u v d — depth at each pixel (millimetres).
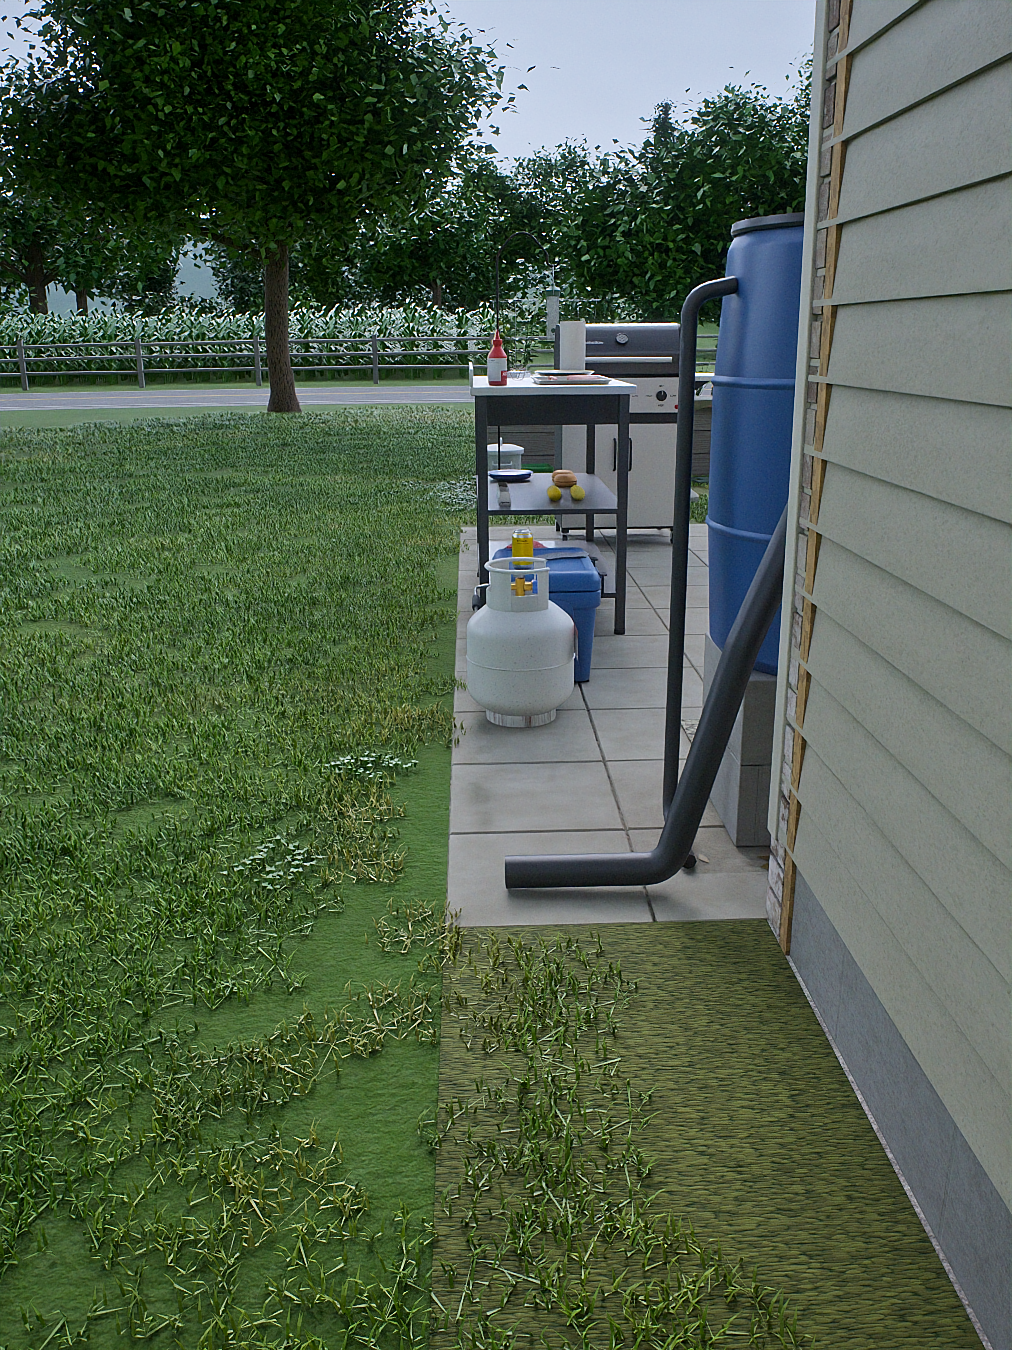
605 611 4452
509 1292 1265
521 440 8577
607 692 3439
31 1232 1345
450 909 2140
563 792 2687
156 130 13647
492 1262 1308
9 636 4144
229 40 13905
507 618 3036
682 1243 1335
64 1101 1584
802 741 1844
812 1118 1549
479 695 3110
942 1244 1313
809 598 1783
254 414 16424
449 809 2611
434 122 14858
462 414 15614
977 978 1212
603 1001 1835
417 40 15119
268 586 4933
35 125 14963
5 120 15294
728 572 2314
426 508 7074
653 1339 1203
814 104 1672
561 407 4091
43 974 1913
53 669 3715
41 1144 1474
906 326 1377
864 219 1519
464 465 9518
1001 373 1122
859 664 1575
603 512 3967
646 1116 1559
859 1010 1602
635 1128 1535
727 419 2242
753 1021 1775
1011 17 1073
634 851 2381
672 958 1960
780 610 2222
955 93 1220
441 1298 1260
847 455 1590
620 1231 1355
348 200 15573
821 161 1666
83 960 1936
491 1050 1708
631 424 5644
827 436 1683
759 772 2335
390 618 4272
